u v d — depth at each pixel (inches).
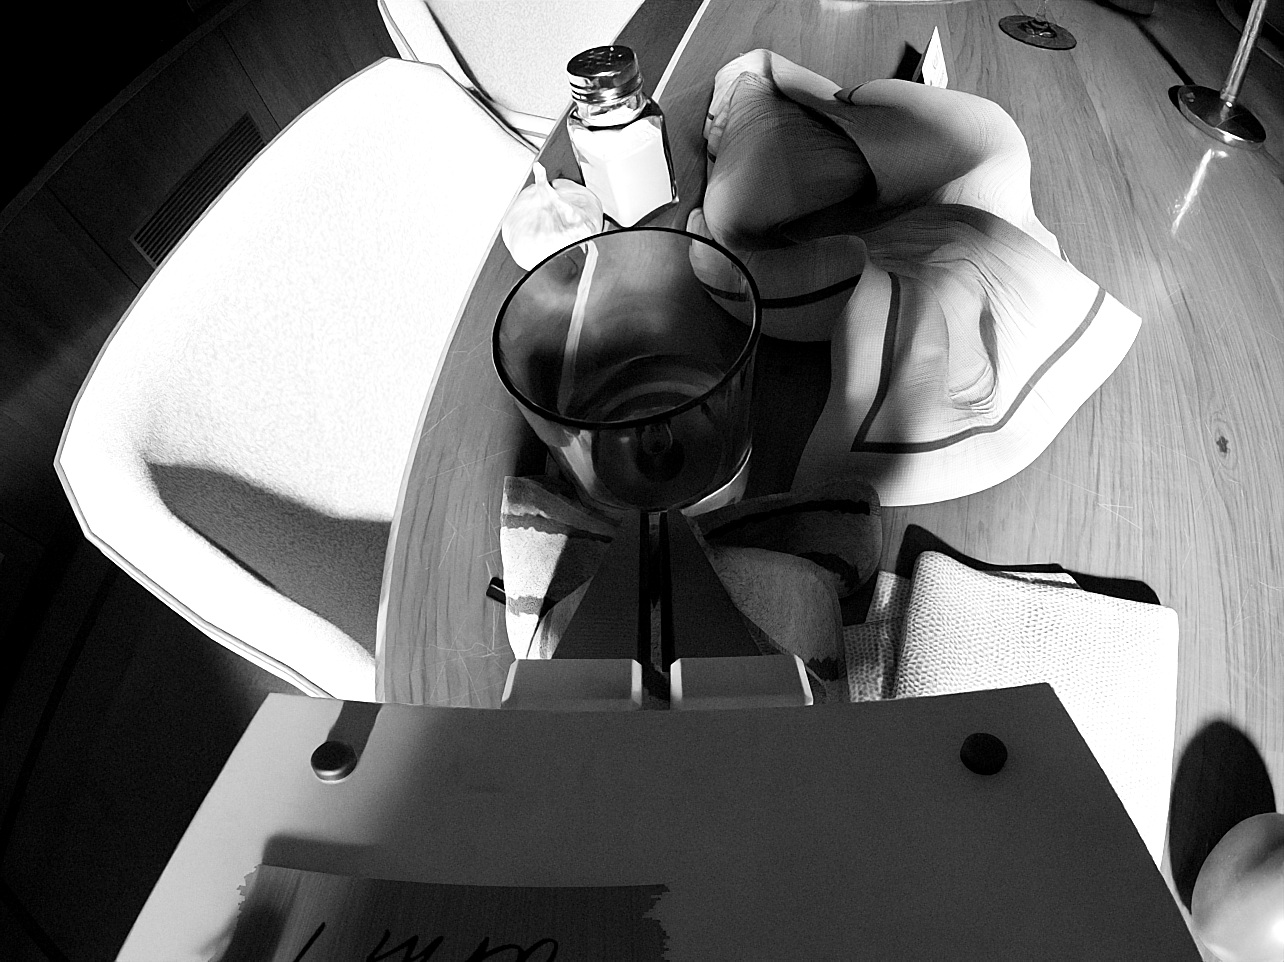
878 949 1.97
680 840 2.56
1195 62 14.75
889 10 18.38
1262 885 4.36
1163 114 13.46
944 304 11.19
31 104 40.69
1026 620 7.98
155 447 12.68
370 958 2.04
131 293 55.11
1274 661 6.83
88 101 46.27
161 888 2.22
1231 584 7.65
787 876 2.34
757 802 2.70
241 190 15.17
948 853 2.30
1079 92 14.45
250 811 2.68
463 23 27.67
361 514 20.36
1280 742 6.22
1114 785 6.29
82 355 51.37
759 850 2.47
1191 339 9.91
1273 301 9.80
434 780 2.91
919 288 9.76
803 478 10.29
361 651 14.78
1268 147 12.14
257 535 15.50
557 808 2.75
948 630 8.06
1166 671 6.93
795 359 11.59
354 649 14.77
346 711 3.33
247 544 14.78
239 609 13.74
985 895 2.08
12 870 38.04
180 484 13.20
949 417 9.31
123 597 50.24
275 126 66.38
